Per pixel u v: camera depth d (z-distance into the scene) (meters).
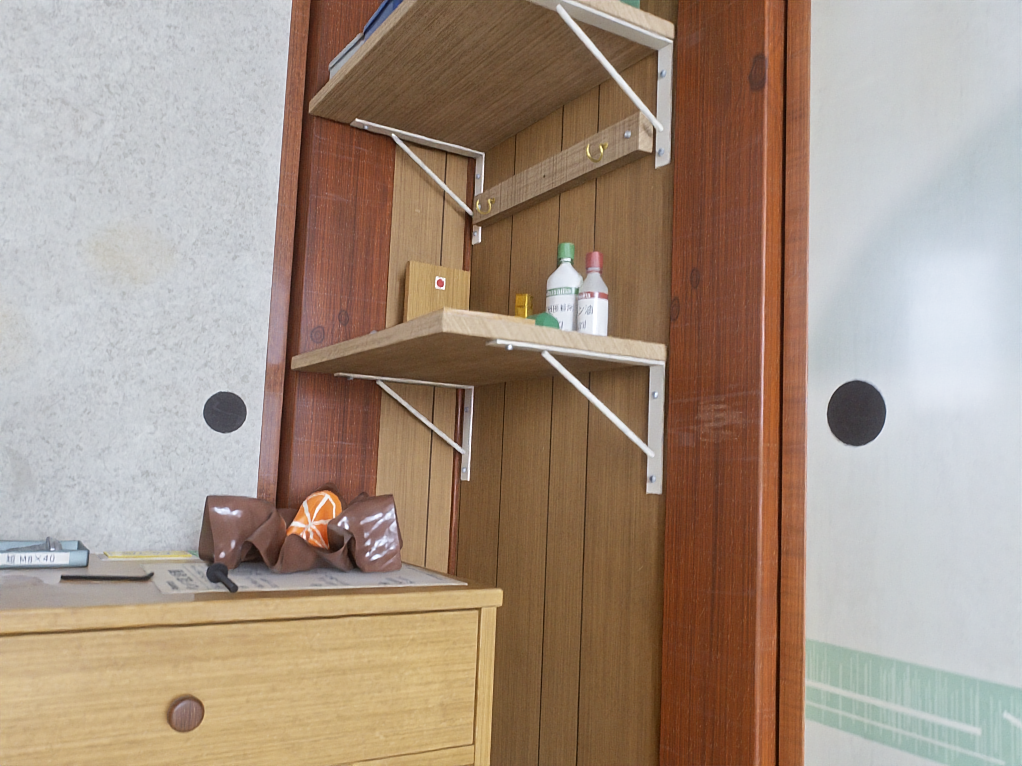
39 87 1.047
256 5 1.197
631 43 0.947
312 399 1.163
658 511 0.893
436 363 1.001
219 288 1.147
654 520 0.897
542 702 1.041
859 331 0.722
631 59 0.983
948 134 0.668
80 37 1.075
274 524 0.870
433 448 1.264
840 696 0.706
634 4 0.966
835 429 0.733
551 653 1.034
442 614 0.826
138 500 1.077
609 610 0.947
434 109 1.145
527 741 1.061
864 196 0.729
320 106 1.151
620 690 0.919
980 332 0.633
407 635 0.806
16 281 1.021
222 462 1.135
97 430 1.058
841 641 0.710
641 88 0.980
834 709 0.710
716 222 0.845
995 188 0.632
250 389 1.160
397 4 0.950
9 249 1.019
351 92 1.103
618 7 0.893
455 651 0.831
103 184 1.078
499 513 1.166
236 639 0.723
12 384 1.012
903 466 0.676
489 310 1.240
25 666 0.641
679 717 0.829
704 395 0.839
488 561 1.180
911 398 0.675
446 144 1.260
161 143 1.119
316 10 1.223
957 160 0.660
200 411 1.124
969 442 0.632
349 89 1.095
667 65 0.939
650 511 0.903
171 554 0.997
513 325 0.800
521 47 0.966
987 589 0.612
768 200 0.798
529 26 0.920
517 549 1.119
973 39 0.658
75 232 1.058
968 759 0.612
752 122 0.816
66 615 0.651
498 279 1.226
